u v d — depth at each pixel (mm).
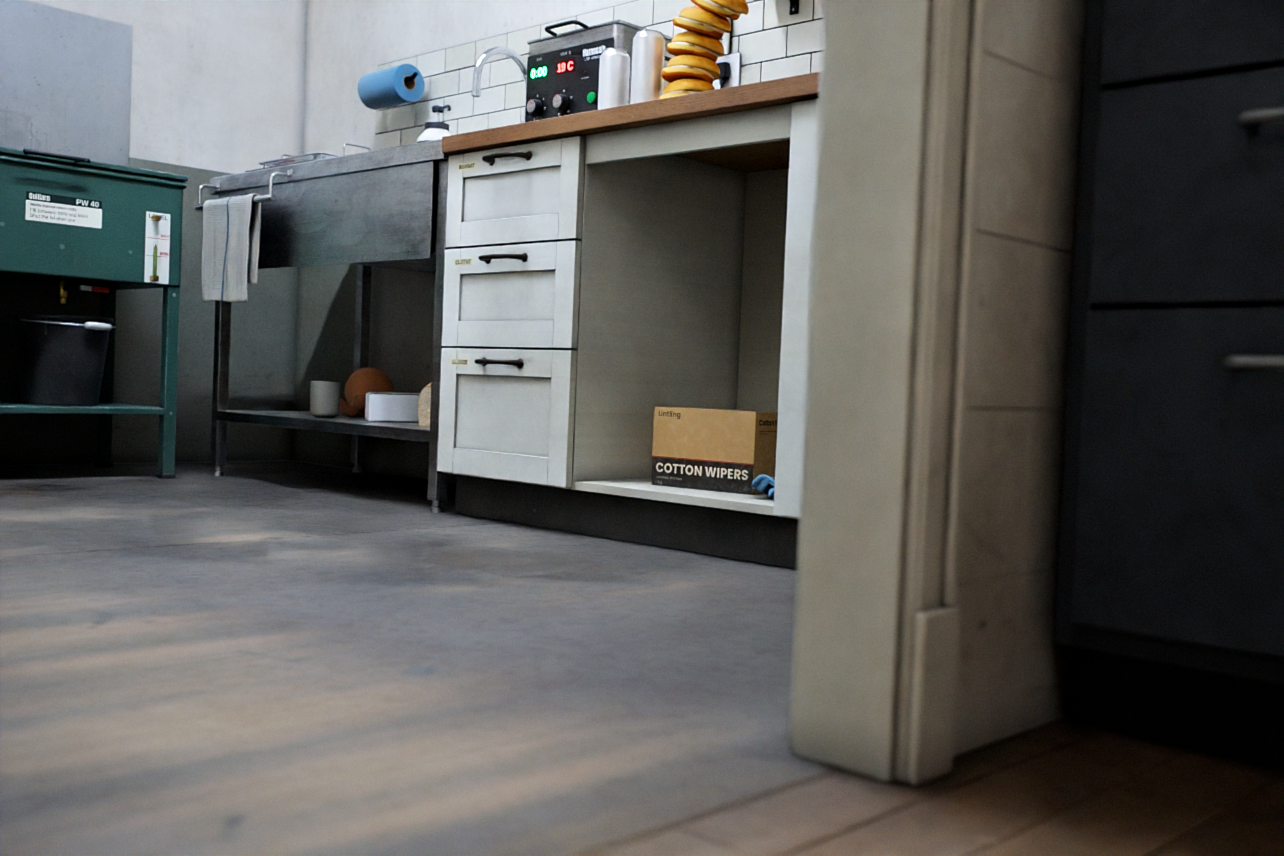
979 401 1171
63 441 3982
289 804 971
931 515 1091
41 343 3505
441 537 2599
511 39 3717
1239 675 1154
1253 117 1089
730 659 1552
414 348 4057
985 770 1136
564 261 2706
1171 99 1179
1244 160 1133
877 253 1097
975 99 1092
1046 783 1106
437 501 3059
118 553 2203
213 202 3629
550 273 2748
